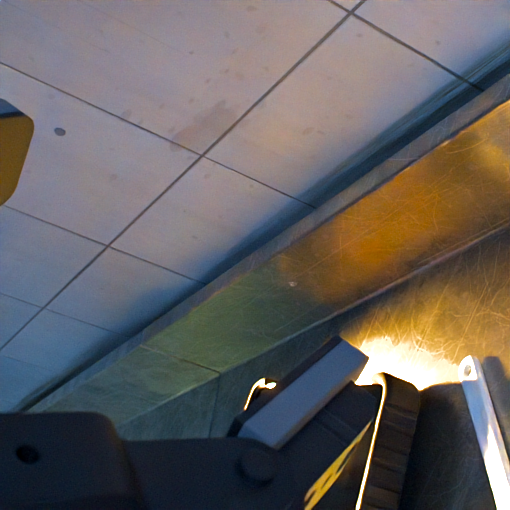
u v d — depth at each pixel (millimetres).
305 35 535
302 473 120
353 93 577
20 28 562
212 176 687
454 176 576
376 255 683
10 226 804
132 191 722
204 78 583
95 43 566
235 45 551
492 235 631
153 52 566
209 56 563
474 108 528
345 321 767
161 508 97
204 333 865
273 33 537
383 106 585
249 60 562
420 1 499
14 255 857
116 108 625
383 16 513
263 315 809
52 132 661
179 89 597
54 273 882
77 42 567
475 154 552
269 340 860
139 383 1023
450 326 634
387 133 610
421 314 671
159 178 699
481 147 545
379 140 619
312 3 511
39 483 87
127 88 603
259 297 776
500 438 538
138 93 606
